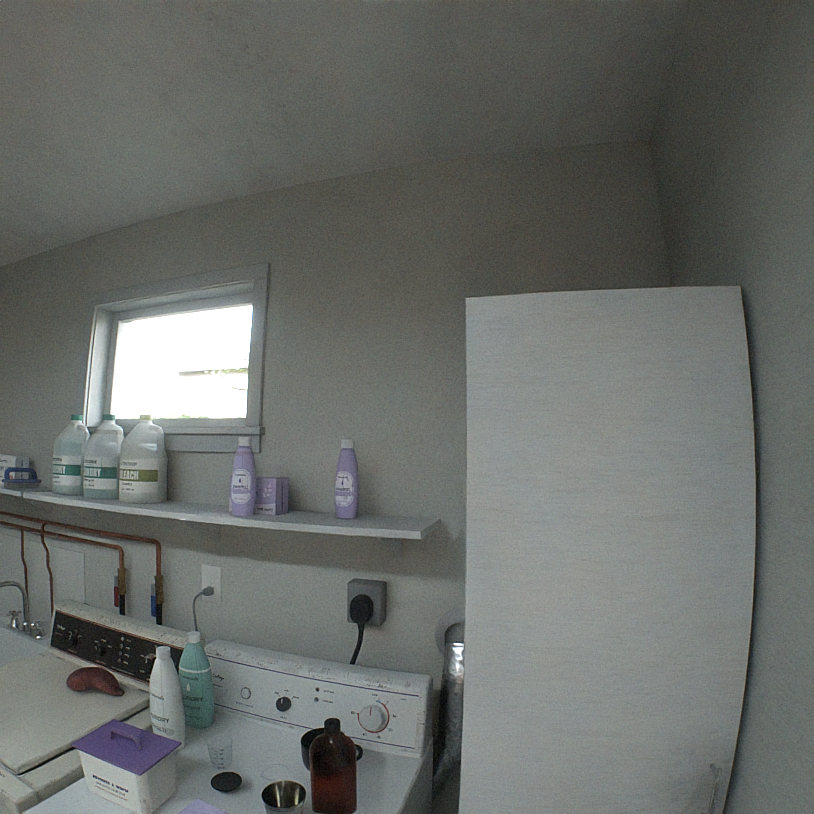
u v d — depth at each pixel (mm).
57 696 1061
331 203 1490
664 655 686
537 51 943
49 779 740
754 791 550
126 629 1317
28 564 1731
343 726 1064
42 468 1755
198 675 1079
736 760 640
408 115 1193
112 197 1532
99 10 756
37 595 1699
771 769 519
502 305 827
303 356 1453
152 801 722
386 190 1440
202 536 1487
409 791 873
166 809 739
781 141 537
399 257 1401
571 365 783
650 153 1224
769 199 604
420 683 1074
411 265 1387
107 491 1445
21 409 1838
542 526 768
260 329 1490
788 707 516
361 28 894
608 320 774
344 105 1151
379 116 1198
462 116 1192
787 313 591
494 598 775
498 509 791
